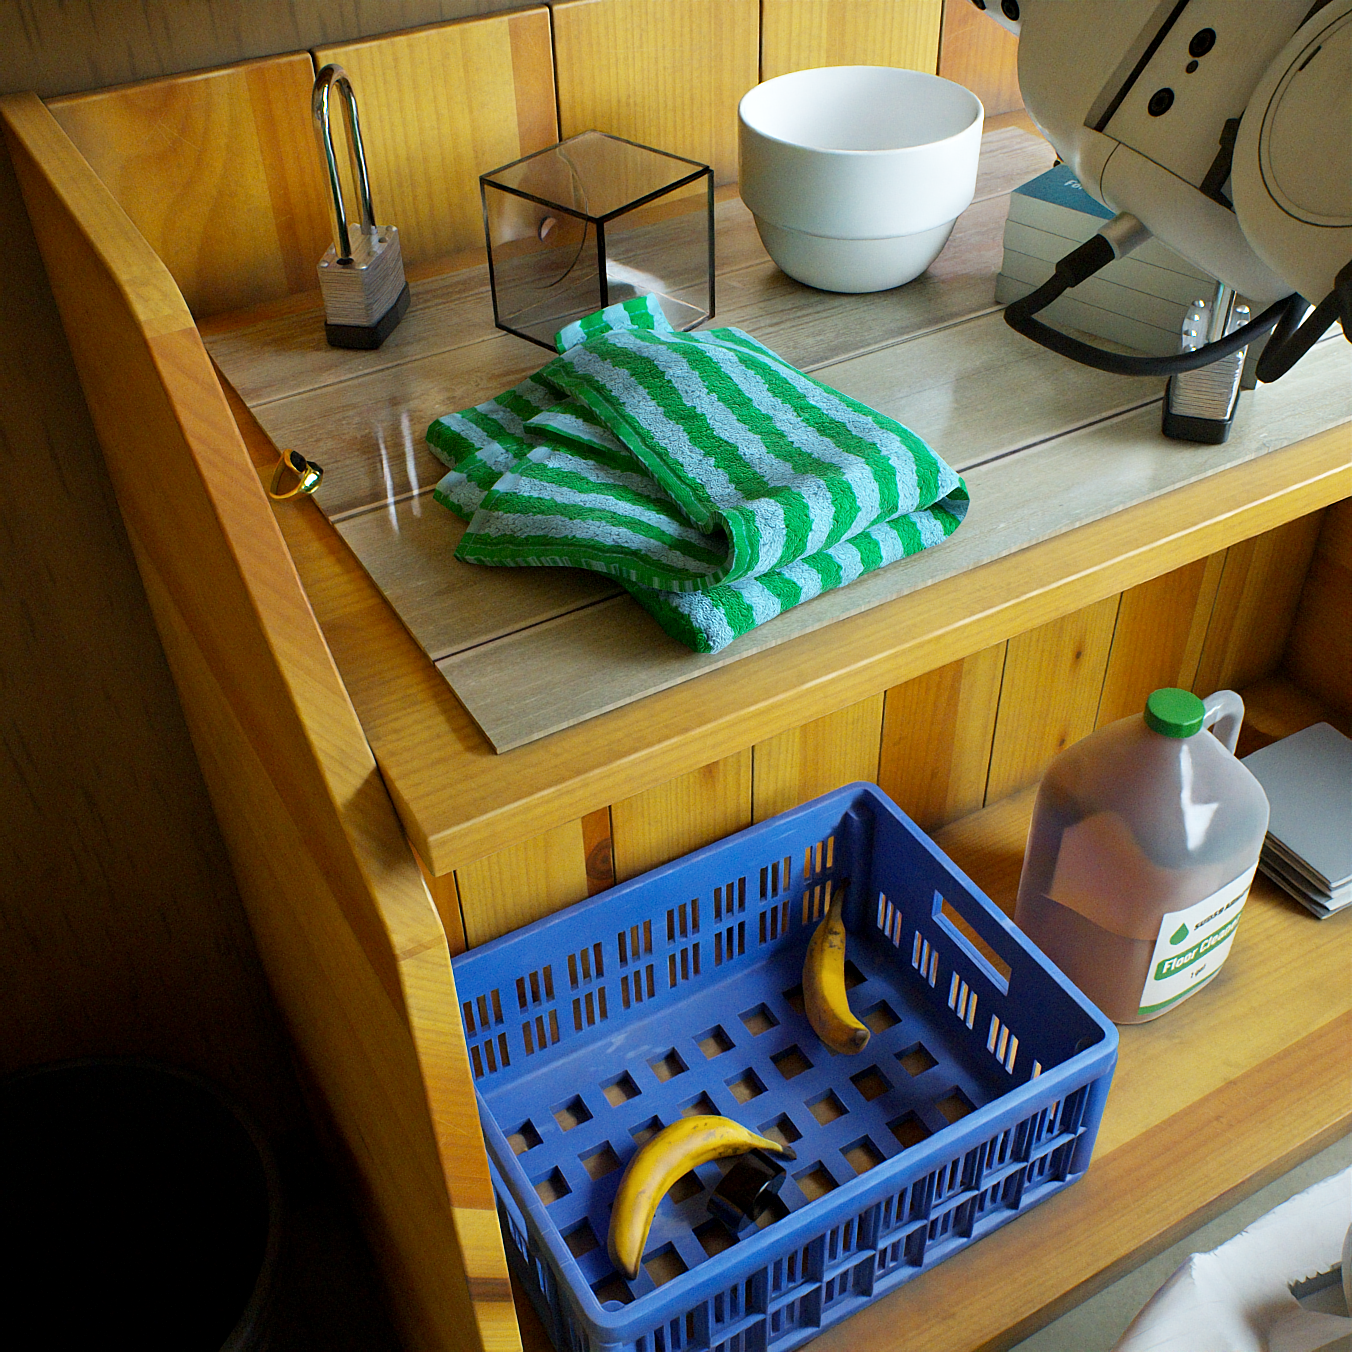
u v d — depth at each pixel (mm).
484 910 1148
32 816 913
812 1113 1176
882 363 719
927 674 1264
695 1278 895
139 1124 996
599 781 519
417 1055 547
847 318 754
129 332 554
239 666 607
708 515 577
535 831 517
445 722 536
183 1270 1097
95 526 830
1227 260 428
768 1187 1086
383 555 609
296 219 776
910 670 573
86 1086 973
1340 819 1324
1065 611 602
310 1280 1209
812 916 1273
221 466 528
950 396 694
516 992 1128
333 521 628
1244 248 425
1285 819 1326
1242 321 649
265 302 790
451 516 629
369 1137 809
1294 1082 1187
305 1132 1204
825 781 1275
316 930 691
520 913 1171
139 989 1035
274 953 940
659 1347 1038
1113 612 1353
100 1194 1035
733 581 540
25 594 831
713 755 542
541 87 803
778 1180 1096
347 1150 969
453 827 497
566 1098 1178
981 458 653
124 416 658
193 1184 1028
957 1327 1044
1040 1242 1090
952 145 713
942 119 778
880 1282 1045
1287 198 379
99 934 990
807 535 546
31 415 778
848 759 1275
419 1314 917
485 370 723
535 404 679
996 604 580
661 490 603
